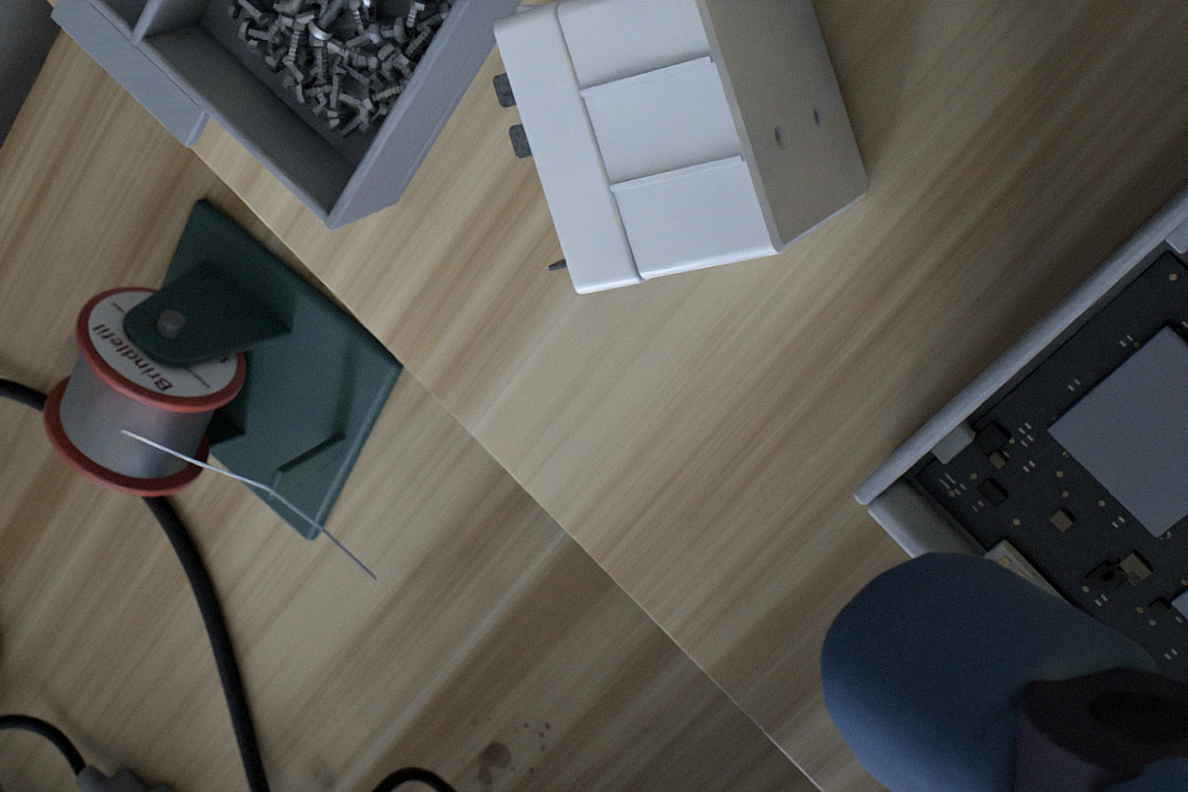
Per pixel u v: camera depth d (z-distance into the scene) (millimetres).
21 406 676
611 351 382
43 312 659
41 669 698
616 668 527
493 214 394
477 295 401
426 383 415
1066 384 314
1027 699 128
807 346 353
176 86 414
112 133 619
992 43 319
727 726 506
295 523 590
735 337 362
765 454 363
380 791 513
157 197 611
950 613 140
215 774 646
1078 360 312
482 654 558
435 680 572
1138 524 310
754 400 362
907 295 338
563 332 388
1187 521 305
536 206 387
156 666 655
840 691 145
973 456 328
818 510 357
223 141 441
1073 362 313
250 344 563
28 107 644
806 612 363
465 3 359
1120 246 306
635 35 314
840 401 350
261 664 621
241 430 598
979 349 331
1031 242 321
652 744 524
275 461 591
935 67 326
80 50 622
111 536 658
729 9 311
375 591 581
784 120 317
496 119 389
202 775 651
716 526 373
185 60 417
